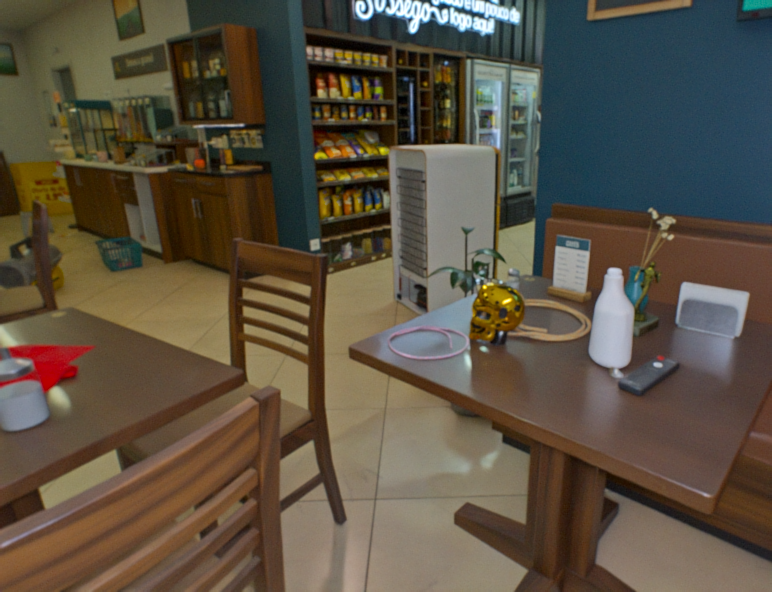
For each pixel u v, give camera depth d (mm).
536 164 6688
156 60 5041
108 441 831
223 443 608
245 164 4448
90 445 808
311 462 1943
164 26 4806
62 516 463
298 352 1483
